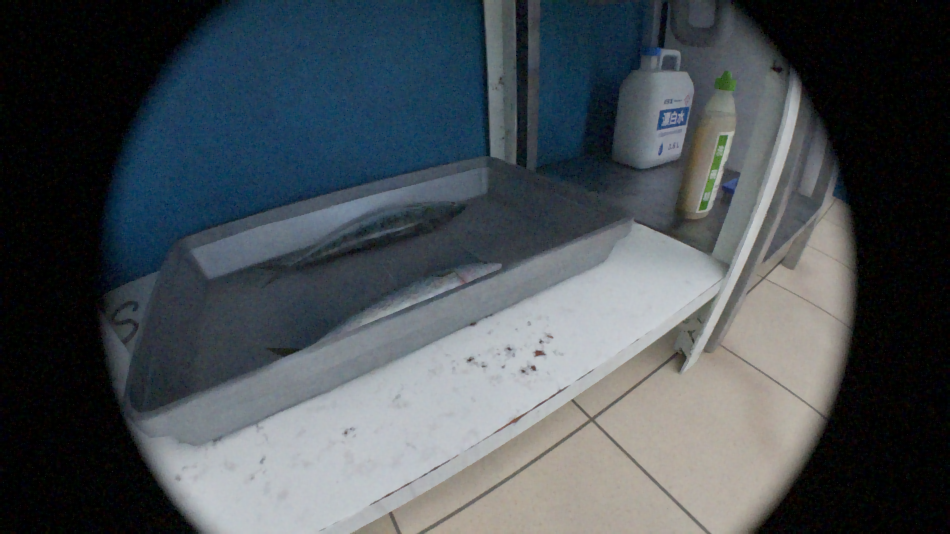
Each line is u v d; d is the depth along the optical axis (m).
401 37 0.574
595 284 0.412
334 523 0.210
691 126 0.913
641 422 0.460
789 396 0.458
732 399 0.472
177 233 0.530
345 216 0.550
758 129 0.339
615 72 0.879
